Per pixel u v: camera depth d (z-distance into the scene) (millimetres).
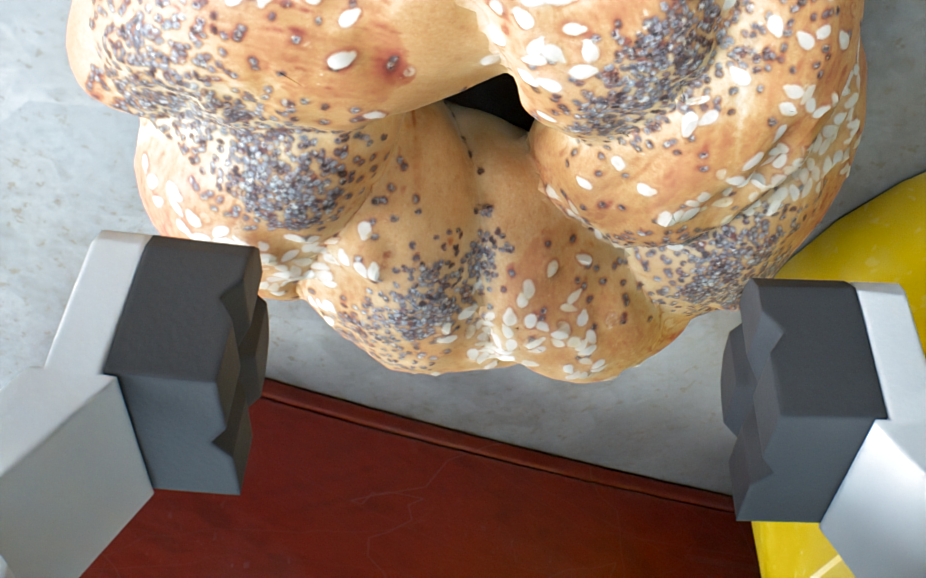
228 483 93
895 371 93
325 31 98
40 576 80
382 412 188
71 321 85
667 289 133
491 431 196
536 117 112
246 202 111
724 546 210
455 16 101
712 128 110
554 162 124
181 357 85
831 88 111
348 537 167
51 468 78
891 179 161
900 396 91
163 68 101
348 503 172
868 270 156
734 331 109
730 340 108
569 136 122
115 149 143
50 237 153
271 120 106
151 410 86
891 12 139
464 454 192
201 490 94
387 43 101
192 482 93
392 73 103
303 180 110
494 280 128
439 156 123
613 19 100
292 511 165
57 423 77
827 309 98
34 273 158
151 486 92
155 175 115
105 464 84
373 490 176
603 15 99
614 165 117
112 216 151
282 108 103
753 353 100
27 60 132
